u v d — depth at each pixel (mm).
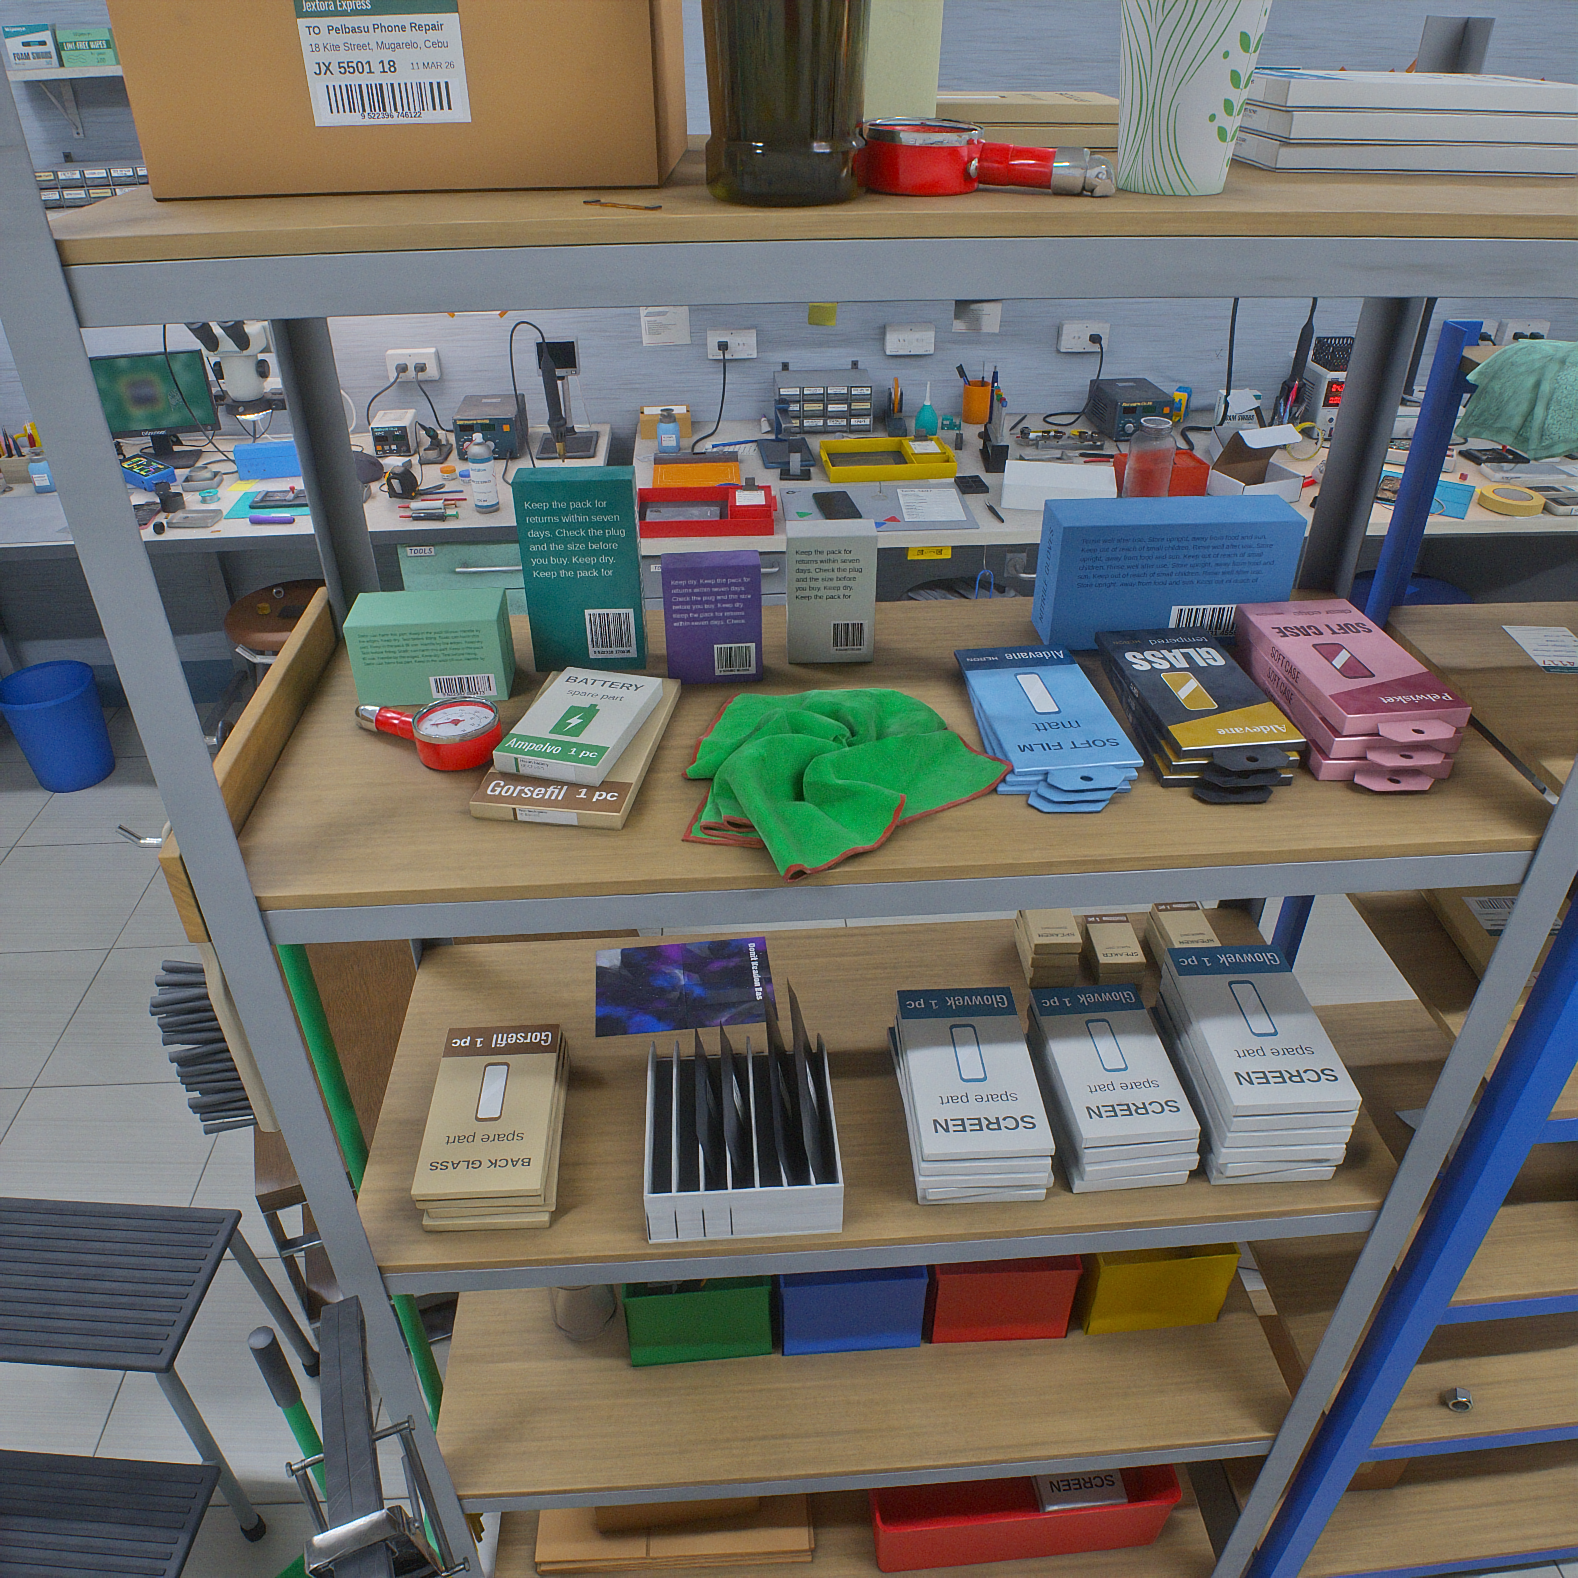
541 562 924
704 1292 1211
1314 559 1087
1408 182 647
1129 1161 989
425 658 913
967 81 2726
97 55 2467
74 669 3130
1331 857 777
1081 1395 1242
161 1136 2161
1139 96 574
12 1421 1712
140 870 2824
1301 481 2593
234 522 2567
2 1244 1464
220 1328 1844
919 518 2530
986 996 1103
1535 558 2967
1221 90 560
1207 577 971
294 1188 1541
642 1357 1265
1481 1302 1092
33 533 2531
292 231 533
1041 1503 1490
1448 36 855
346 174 609
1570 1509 1461
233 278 542
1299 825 792
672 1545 1449
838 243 551
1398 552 1062
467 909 754
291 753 876
